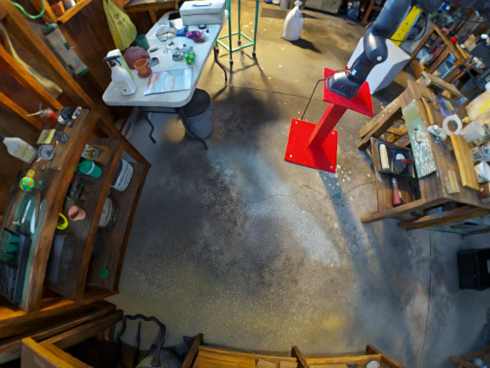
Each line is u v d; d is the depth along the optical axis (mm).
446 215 928
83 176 1052
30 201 662
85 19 935
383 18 547
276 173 1590
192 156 1643
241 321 1224
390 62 1489
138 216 1472
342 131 1737
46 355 441
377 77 1731
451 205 1325
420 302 1194
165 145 1683
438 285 1227
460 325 1060
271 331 1196
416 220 1211
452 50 1188
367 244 1388
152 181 1570
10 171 732
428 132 757
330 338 1159
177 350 1141
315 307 1246
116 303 1241
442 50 1595
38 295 580
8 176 723
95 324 890
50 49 771
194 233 1433
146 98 938
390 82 1944
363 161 1632
